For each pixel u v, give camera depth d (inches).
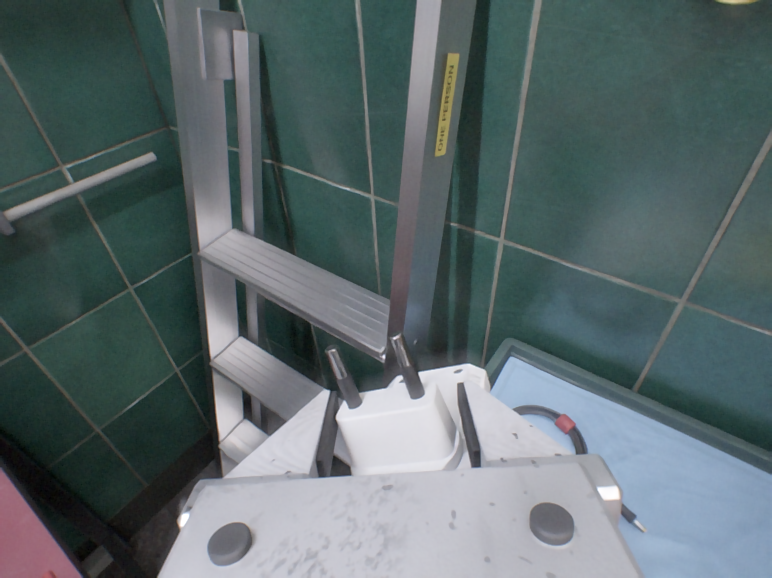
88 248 32.36
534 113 17.04
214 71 22.97
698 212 15.61
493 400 4.74
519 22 15.58
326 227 29.10
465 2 14.62
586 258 19.18
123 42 29.40
